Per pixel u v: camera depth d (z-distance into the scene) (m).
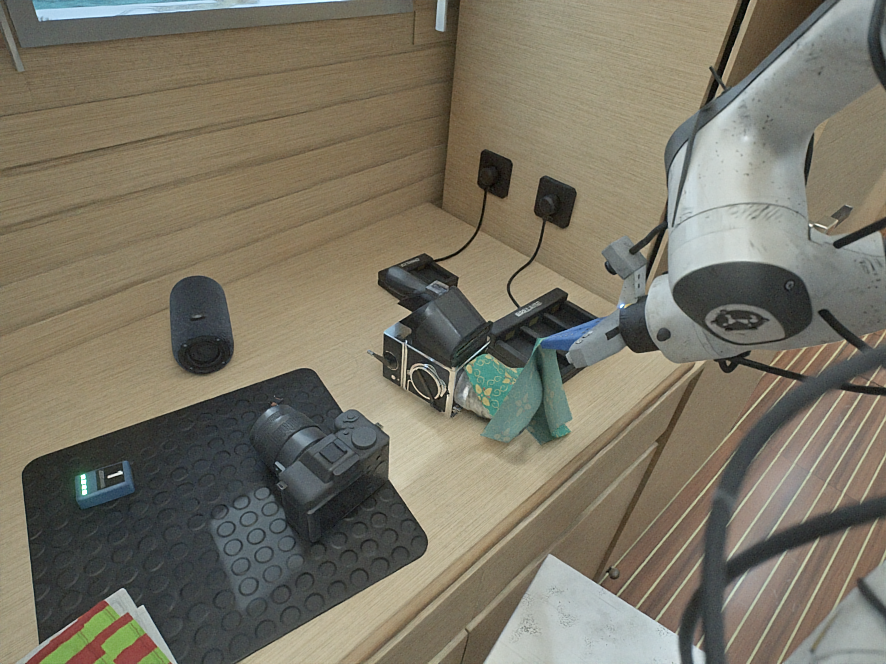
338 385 0.823
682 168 0.429
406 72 1.098
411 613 0.555
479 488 0.699
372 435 0.638
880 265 0.393
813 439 1.954
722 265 0.379
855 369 0.153
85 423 0.729
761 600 1.471
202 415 0.751
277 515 0.642
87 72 0.700
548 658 0.535
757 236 0.375
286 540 0.619
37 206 0.721
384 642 0.537
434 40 1.116
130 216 0.818
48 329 0.802
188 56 0.782
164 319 0.910
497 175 1.152
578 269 1.107
